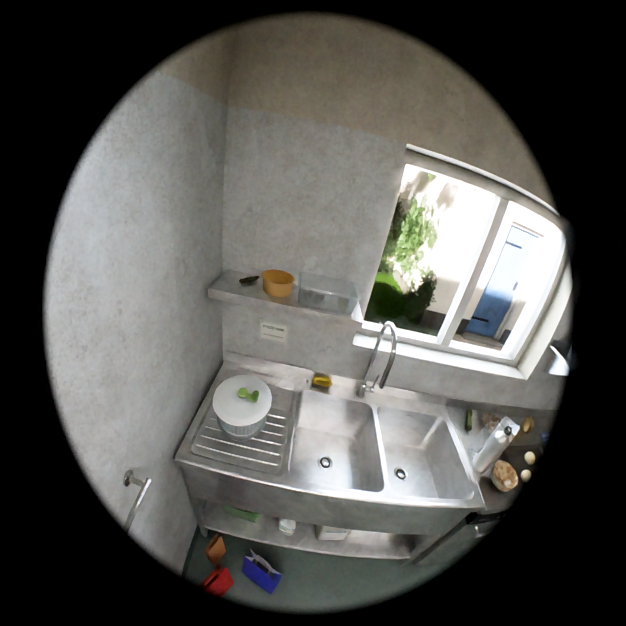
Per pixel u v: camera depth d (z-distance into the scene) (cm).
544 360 123.7
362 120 85.4
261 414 96.3
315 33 73.0
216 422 106.9
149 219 57.9
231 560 125.9
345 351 131.7
